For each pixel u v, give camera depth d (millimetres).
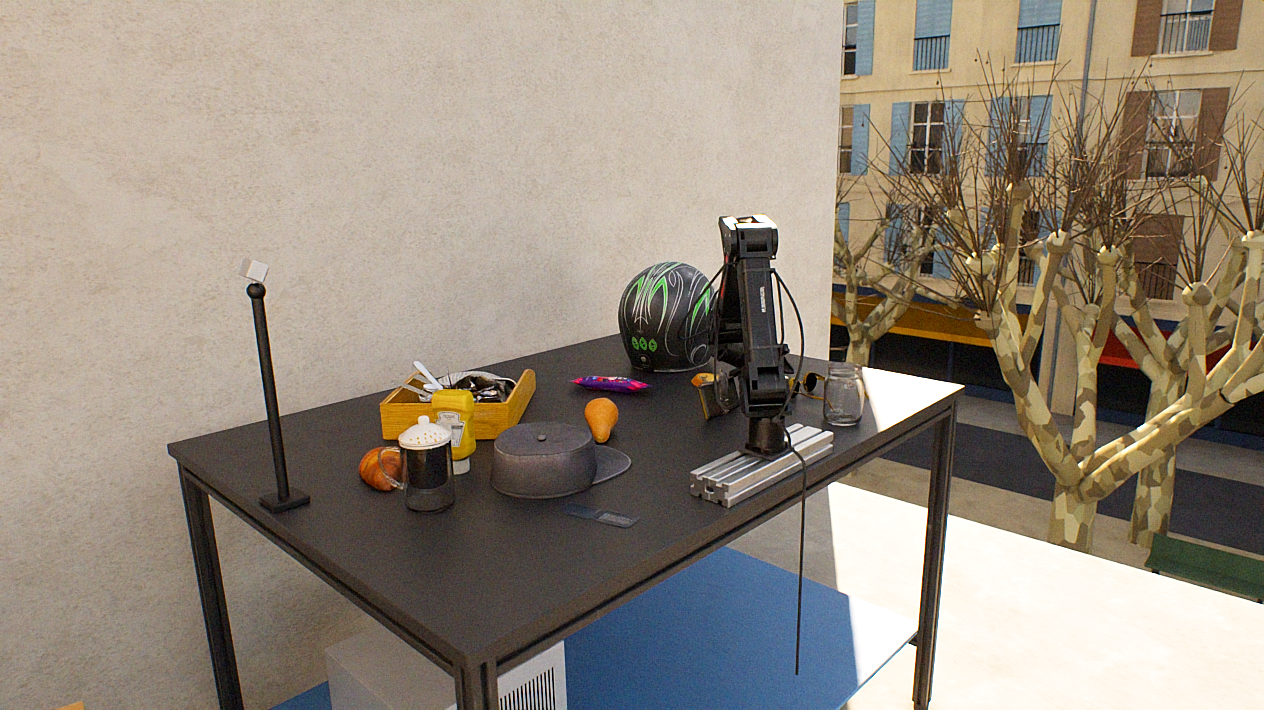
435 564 1116
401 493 1350
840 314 18270
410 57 1985
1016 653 2326
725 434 1600
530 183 2323
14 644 1561
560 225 2432
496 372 2078
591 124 2460
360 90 1904
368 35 1897
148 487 1698
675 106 2726
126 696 1729
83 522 1618
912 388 1877
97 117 1528
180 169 1648
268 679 1967
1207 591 2621
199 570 1652
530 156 2307
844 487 3485
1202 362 7942
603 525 1223
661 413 1734
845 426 1632
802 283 3508
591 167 2488
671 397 1843
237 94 1705
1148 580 2696
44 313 1515
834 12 3359
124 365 1629
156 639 1757
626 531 1202
